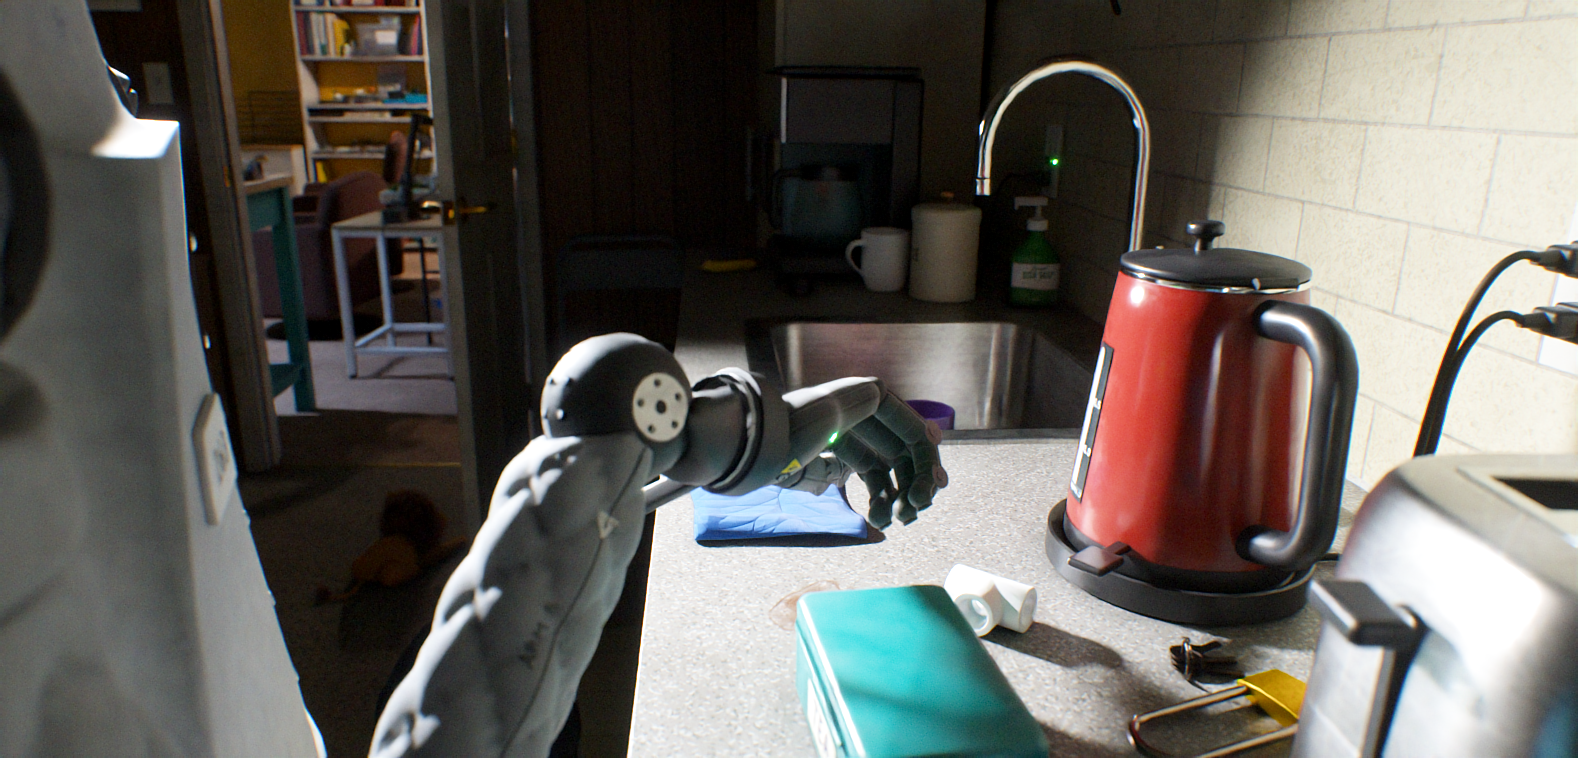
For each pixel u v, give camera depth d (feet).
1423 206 2.569
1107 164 4.626
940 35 6.501
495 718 1.286
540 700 1.316
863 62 6.519
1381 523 1.191
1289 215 3.170
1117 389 2.149
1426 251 2.560
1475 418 2.400
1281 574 2.127
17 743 0.727
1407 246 2.630
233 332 10.304
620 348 1.492
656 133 10.047
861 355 4.710
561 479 1.395
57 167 0.984
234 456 10.691
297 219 17.309
